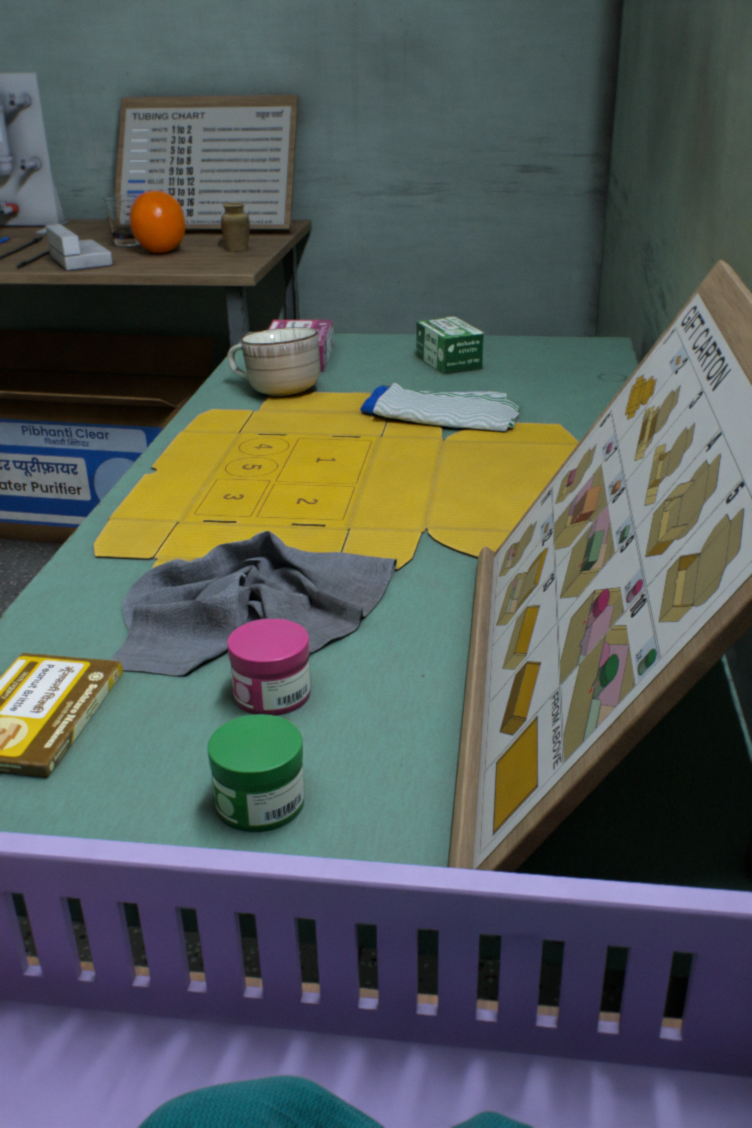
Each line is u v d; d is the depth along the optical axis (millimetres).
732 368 703
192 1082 490
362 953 1573
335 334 1789
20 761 759
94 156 2753
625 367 1590
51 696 831
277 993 503
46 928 504
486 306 2797
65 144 2749
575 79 2516
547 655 729
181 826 712
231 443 1338
